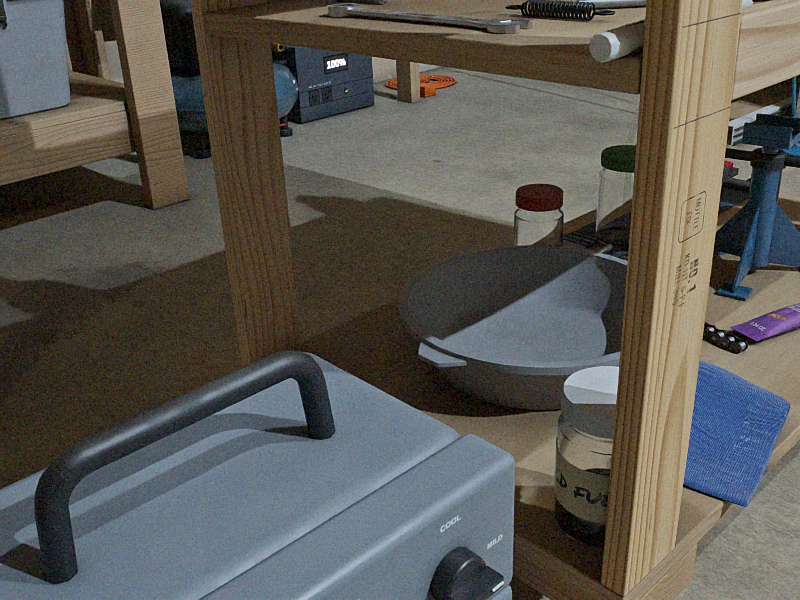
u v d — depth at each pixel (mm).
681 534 593
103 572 346
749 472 646
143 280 1444
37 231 1693
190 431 437
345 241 1563
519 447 696
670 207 431
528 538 597
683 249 455
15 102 1609
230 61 706
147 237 1631
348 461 408
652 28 397
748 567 775
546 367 684
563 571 577
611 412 540
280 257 805
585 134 2159
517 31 495
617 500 517
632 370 475
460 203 1723
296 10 652
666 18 390
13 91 1599
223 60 701
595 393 561
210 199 1823
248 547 357
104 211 1785
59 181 2003
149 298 1376
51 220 1750
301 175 1949
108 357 1201
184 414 360
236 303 798
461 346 832
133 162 2120
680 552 589
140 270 1484
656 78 404
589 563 572
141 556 354
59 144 1634
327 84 2410
